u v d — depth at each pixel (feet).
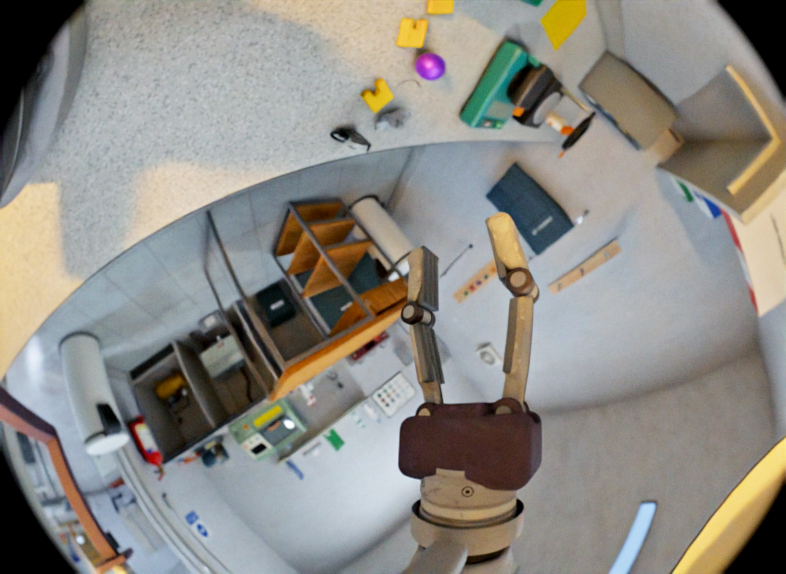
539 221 4.399
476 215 5.797
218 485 4.742
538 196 4.149
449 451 0.240
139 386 4.083
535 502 3.906
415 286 0.422
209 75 0.370
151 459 2.656
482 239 6.024
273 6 0.295
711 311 2.056
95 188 0.292
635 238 3.136
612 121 2.237
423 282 0.418
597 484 3.019
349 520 5.670
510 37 0.822
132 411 3.251
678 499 1.061
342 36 0.520
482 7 0.574
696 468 1.159
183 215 0.694
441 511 0.200
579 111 2.702
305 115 0.755
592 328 4.638
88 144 0.187
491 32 0.752
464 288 7.302
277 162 0.866
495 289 6.474
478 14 0.614
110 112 0.194
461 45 0.789
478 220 5.828
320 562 4.466
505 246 0.333
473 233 6.142
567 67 1.342
